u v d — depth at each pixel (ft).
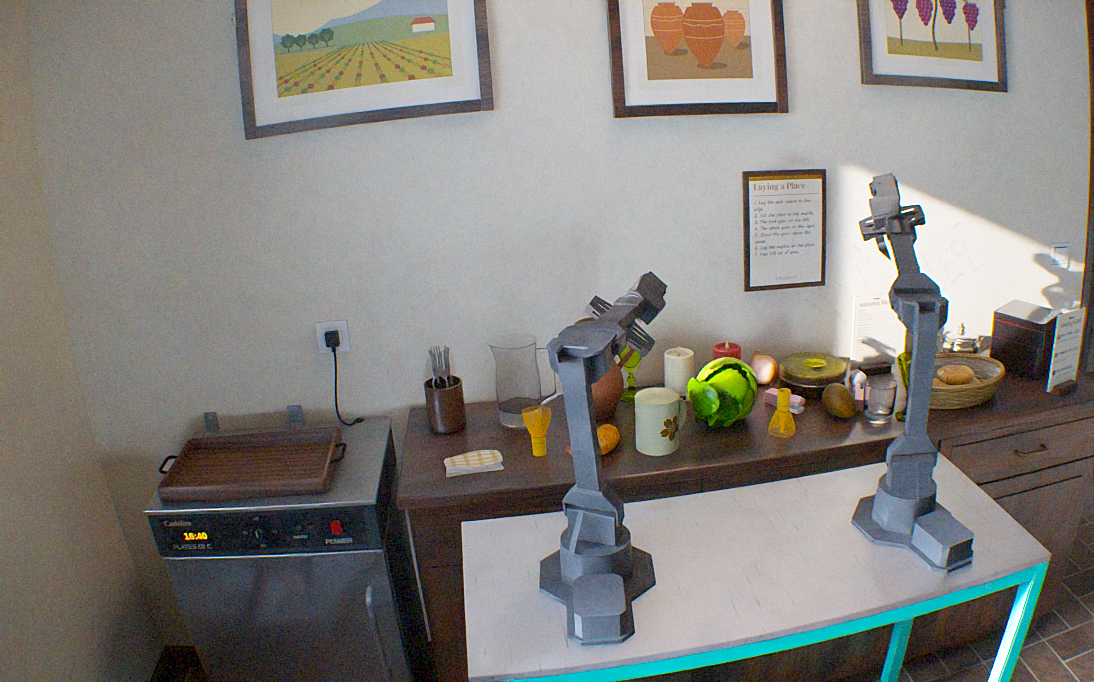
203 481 5.844
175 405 6.776
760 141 6.486
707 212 6.645
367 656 6.019
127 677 6.542
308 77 5.984
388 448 6.612
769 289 6.859
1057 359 5.873
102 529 6.695
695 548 4.768
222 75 5.928
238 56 5.826
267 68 5.924
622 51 6.138
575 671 3.860
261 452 6.310
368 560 5.726
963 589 4.047
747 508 5.146
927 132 6.560
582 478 4.327
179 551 5.592
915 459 4.571
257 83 5.955
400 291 6.639
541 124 6.306
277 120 6.069
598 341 4.061
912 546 4.411
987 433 5.778
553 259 6.665
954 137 6.592
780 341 7.073
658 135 6.408
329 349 6.704
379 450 6.296
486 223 6.523
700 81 6.259
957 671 6.675
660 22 6.081
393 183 6.353
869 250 6.873
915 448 4.530
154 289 6.428
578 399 4.077
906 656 6.489
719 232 6.709
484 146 6.324
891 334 6.781
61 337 6.327
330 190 6.322
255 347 6.677
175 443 6.891
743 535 4.845
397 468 7.043
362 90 6.062
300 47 5.899
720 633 3.971
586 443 4.194
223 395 6.787
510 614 4.294
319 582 5.759
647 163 6.475
